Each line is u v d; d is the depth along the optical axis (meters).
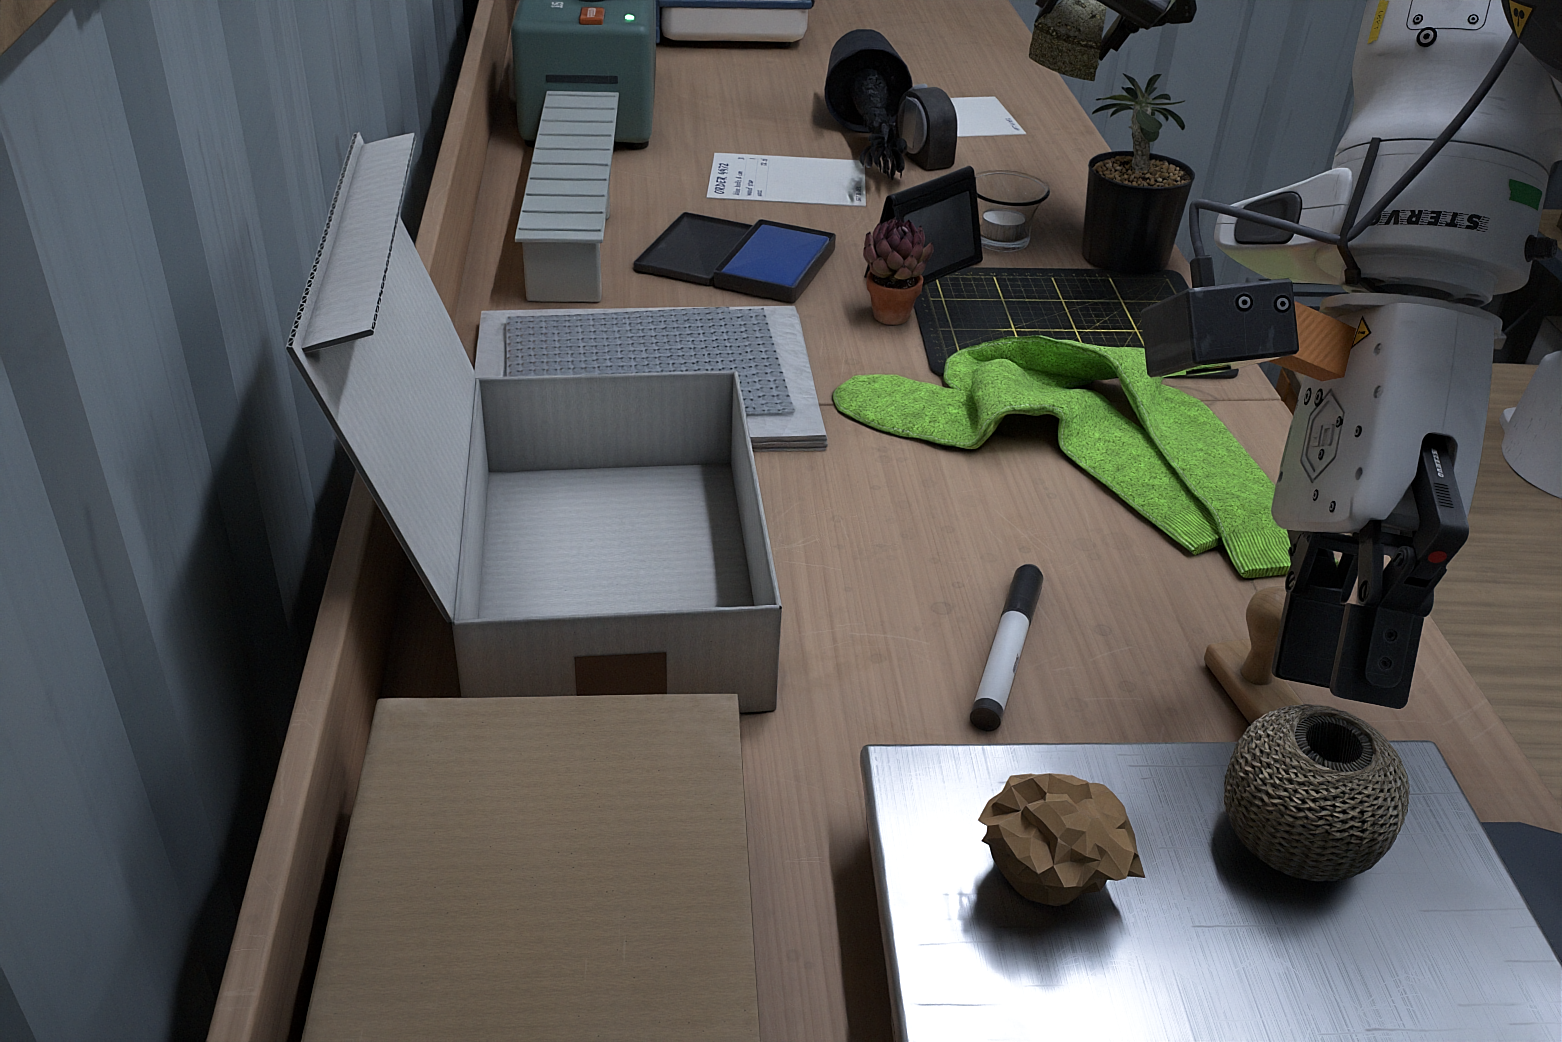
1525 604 1.164
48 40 0.555
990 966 0.593
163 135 0.703
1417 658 0.843
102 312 0.606
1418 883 0.637
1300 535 0.689
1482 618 1.148
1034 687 0.810
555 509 0.919
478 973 0.553
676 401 0.933
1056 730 0.783
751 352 1.074
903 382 1.054
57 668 0.592
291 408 0.994
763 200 1.318
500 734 0.656
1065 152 1.441
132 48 0.673
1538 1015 0.584
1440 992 0.591
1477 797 0.756
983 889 0.624
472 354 1.078
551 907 0.579
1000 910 0.616
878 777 0.675
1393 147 0.602
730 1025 0.539
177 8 0.712
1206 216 2.320
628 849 0.605
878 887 0.627
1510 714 1.059
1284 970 0.597
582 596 0.851
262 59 0.876
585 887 0.588
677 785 0.635
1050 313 1.160
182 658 0.701
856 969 0.655
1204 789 0.677
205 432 0.795
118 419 0.622
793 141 1.435
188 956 0.752
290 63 0.942
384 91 1.289
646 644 0.743
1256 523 0.920
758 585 0.819
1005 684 0.789
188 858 0.735
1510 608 1.159
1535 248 0.596
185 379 0.765
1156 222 1.193
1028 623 0.837
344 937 0.564
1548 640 1.129
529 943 0.565
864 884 0.694
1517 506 1.276
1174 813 0.664
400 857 0.596
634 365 1.052
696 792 0.632
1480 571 1.197
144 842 0.690
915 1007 0.576
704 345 1.081
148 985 0.645
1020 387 1.006
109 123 0.662
